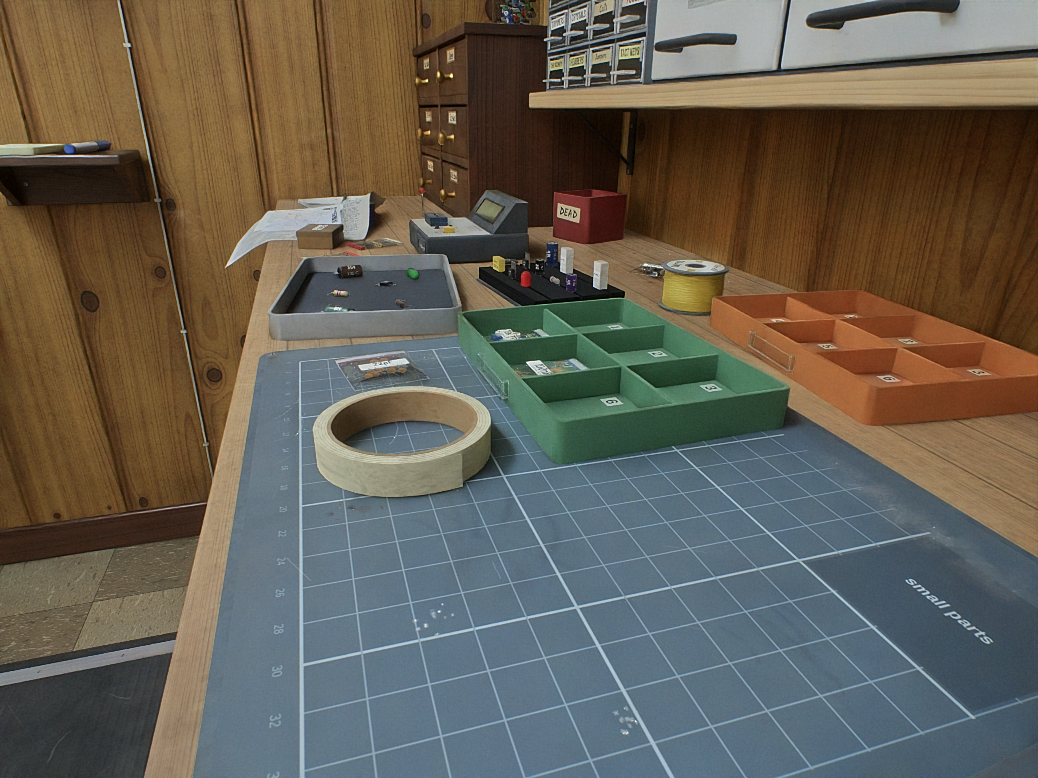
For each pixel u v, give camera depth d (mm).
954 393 398
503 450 360
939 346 468
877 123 584
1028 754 130
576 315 550
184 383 1479
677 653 226
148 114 1269
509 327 534
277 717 201
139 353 1427
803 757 190
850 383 405
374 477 311
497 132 991
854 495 320
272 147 1351
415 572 265
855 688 213
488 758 189
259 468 340
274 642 229
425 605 247
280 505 308
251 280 1437
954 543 285
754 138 751
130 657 1246
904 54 369
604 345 489
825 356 453
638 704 206
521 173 1025
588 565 269
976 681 216
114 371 1426
